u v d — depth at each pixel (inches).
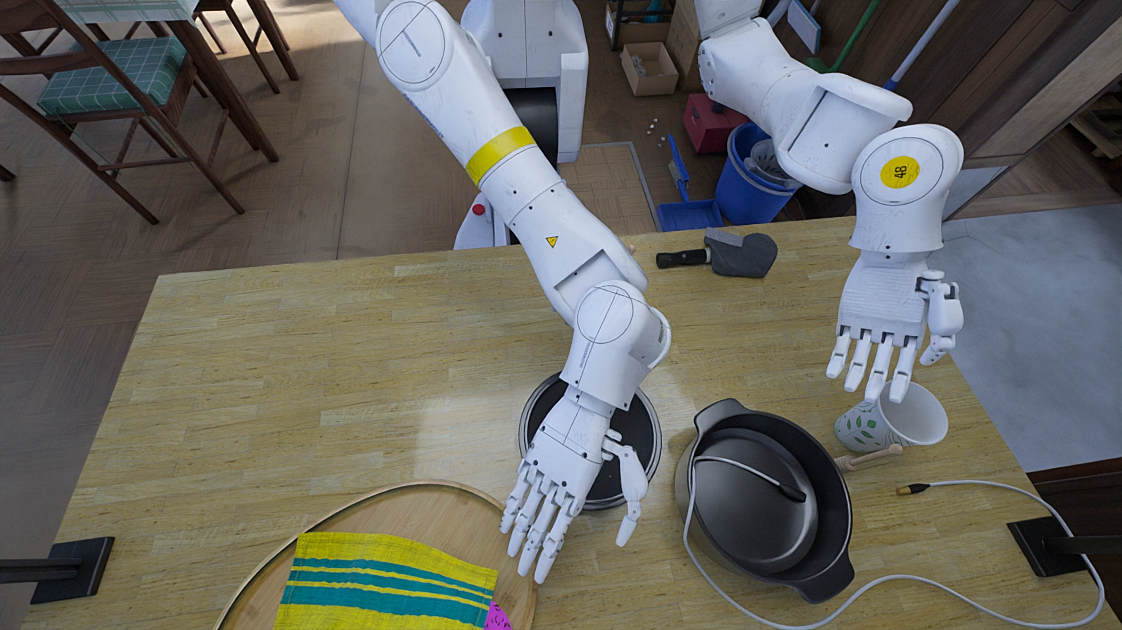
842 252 29.74
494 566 19.59
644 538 20.57
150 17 53.60
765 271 28.57
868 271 17.78
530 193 17.10
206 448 21.98
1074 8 38.02
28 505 48.58
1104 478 39.63
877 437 20.46
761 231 30.45
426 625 16.40
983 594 19.87
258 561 19.61
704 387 24.48
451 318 26.18
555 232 17.37
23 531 47.30
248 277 27.18
